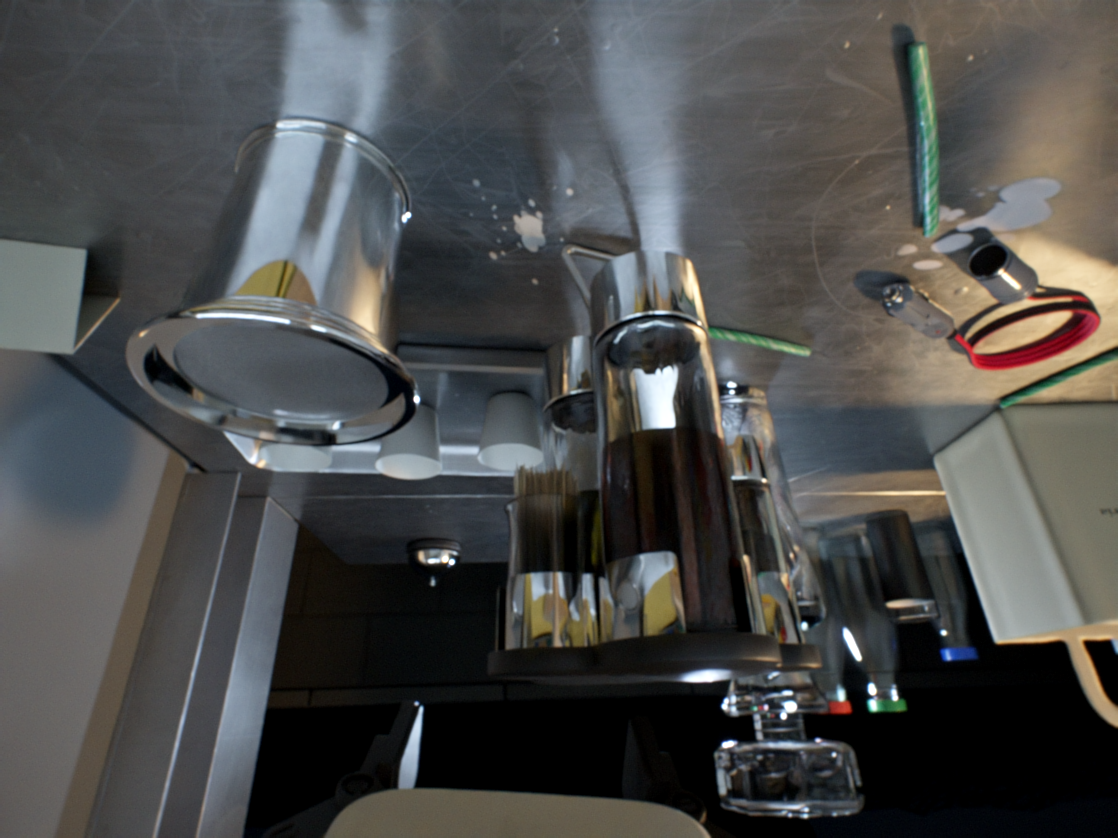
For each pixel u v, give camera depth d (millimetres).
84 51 239
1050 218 338
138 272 355
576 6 230
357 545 906
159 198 306
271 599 715
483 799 158
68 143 276
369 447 571
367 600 1995
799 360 467
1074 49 251
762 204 322
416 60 247
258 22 232
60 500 458
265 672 699
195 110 264
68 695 467
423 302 389
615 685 1903
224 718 603
